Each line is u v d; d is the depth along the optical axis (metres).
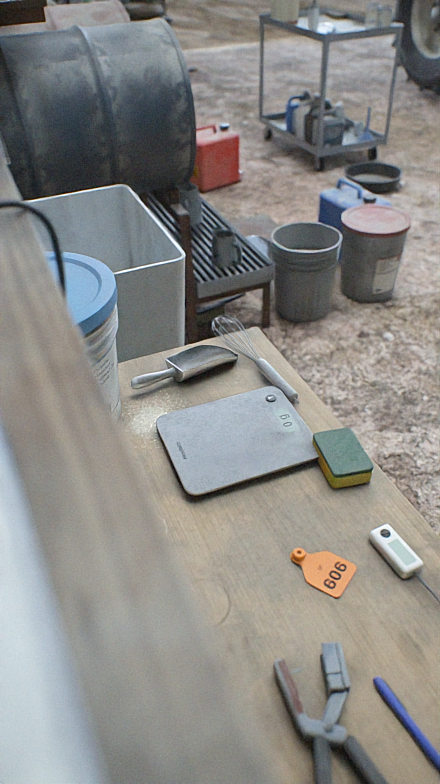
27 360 0.343
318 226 2.803
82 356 0.344
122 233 1.990
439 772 0.622
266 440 0.978
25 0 1.716
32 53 1.948
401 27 3.874
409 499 2.002
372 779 0.600
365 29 3.794
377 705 0.675
